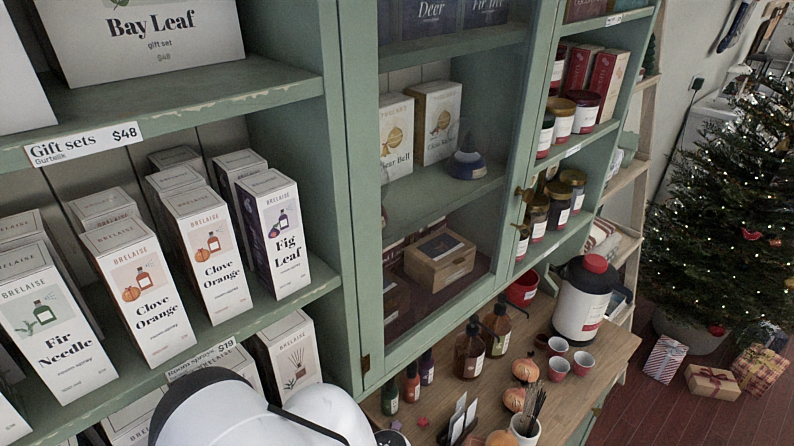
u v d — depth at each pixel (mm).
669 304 2392
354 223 566
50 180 497
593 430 2001
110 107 359
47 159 312
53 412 417
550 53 729
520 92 739
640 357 2356
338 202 529
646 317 2608
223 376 441
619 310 1915
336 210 534
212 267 476
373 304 673
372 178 554
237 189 494
